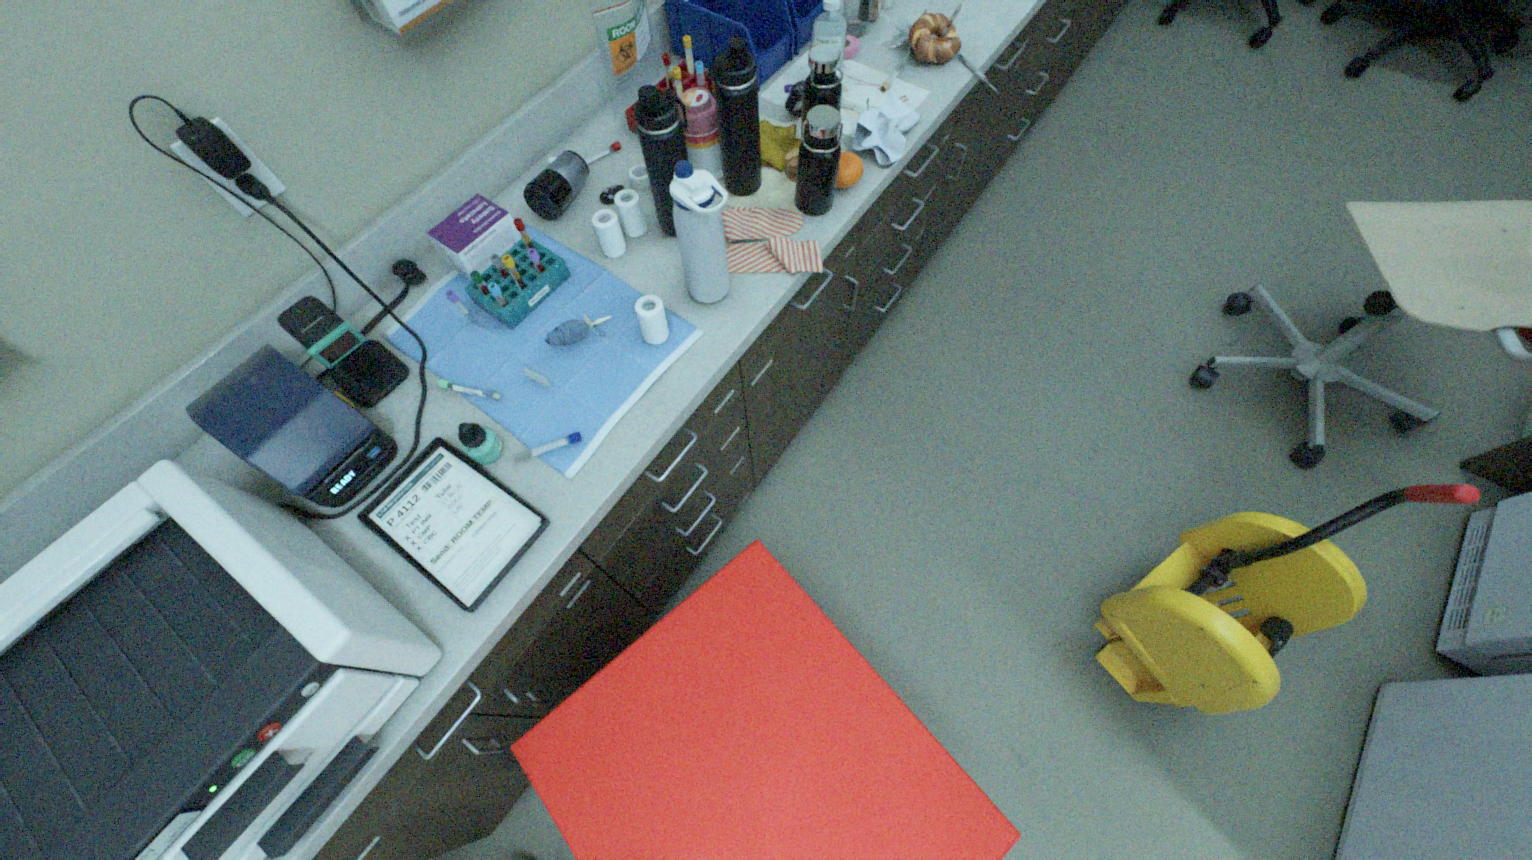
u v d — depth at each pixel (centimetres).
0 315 74.1
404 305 108.2
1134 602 132.4
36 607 65.7
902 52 134.9
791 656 91.2
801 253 110.1
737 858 80.3
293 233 94.9
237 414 82.1
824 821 81.8
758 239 112.2
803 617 93.6
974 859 79.5
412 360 103.0
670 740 86.7
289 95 85.5
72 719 62.6
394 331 105.5
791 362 139.0
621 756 86.0
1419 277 142.8
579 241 113.5
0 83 65.0
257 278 94.0
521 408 97.9
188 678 63.4
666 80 126.8
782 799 83.1
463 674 82.7
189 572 69.1
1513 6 266.4
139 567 70.2
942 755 84.8
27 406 80.4
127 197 77.6
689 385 99.1
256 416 82.4
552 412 97.4
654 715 88.2
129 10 69.8
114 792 57.8
